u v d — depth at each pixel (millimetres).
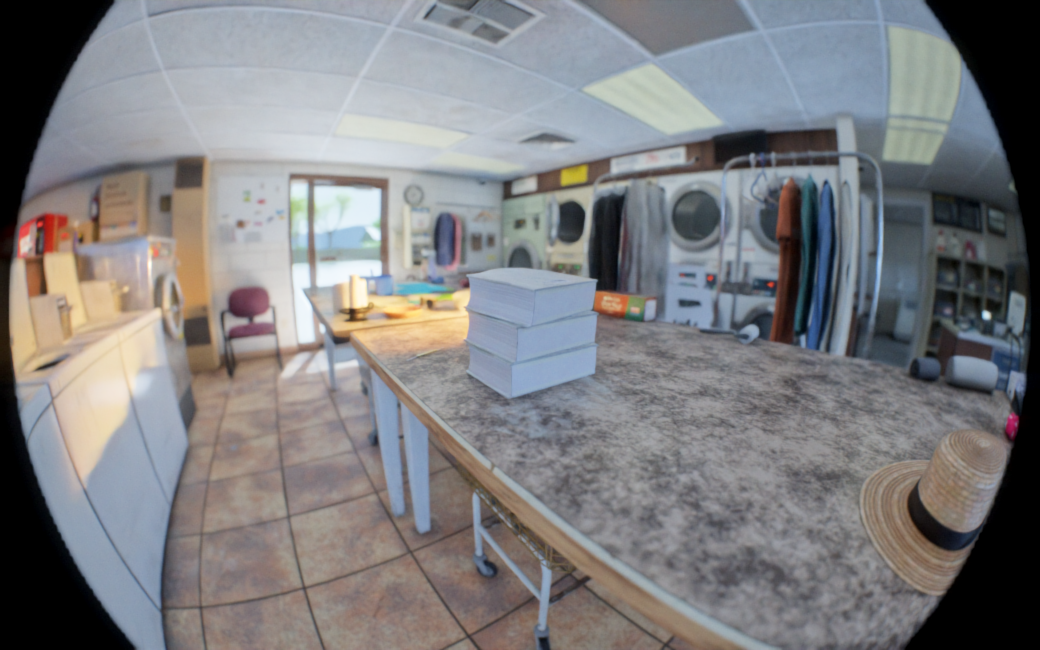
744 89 1650
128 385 908
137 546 568
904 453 317
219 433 1795
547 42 1462
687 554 260
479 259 5043
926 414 398
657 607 224
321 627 758
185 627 501
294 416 2184
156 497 893
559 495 359
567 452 447
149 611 396
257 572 900
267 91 1655
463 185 4688
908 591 109
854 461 342
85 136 1035
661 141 2881
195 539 932
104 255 1123
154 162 2248
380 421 1275
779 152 2183
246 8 848
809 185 946
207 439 1696
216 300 2997
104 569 276
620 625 851
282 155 3049
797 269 1234
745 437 456
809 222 952
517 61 1663
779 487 331
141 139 1648
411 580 1031
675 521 306
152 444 1021
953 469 149
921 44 492
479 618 896
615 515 323
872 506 246
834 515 259
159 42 750
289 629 709
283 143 2688
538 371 648
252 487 1380
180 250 2513
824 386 615
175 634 437
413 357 836
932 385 512
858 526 229
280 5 921
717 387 657
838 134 1604
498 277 660
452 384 682
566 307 665
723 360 833
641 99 2057
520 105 2286
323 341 3930
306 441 1890
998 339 762
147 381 1115
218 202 2846
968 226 1739
